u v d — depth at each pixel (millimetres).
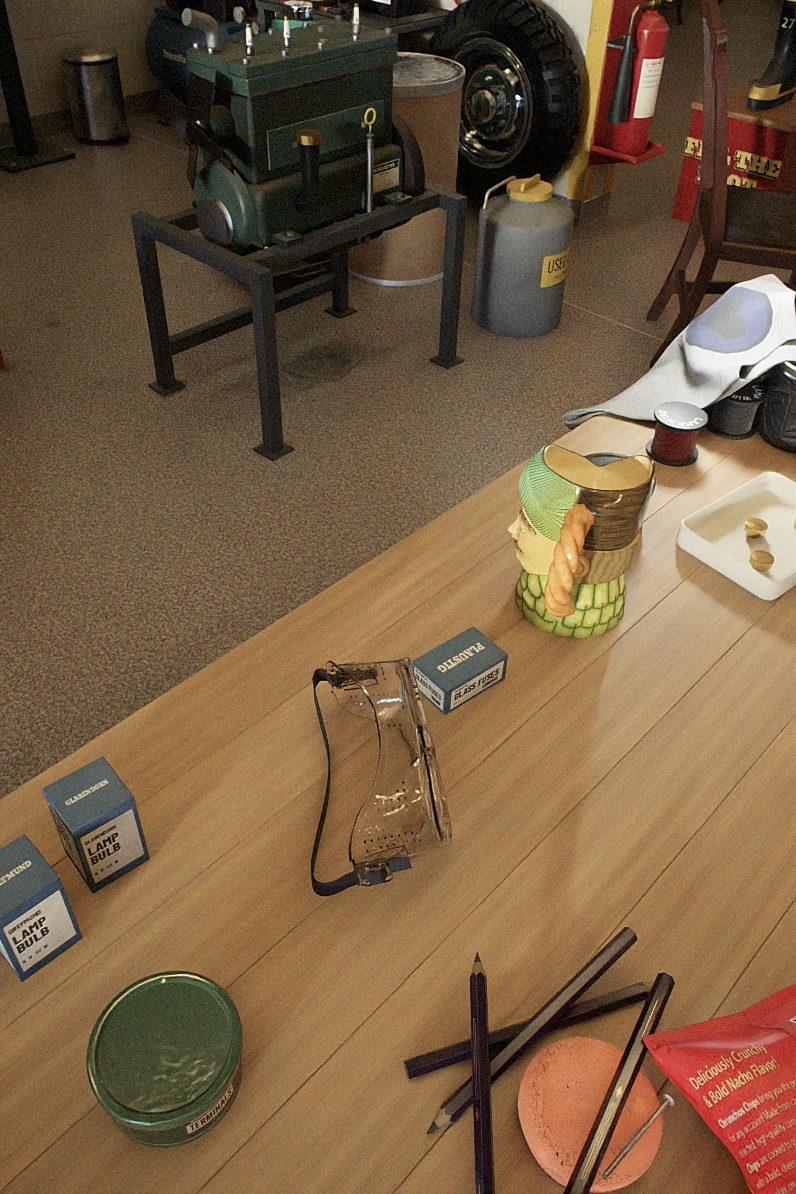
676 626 899
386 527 2399
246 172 2347
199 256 2415
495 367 3021
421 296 3388
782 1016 586
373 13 3743
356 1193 544
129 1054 555
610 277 3549
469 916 673
